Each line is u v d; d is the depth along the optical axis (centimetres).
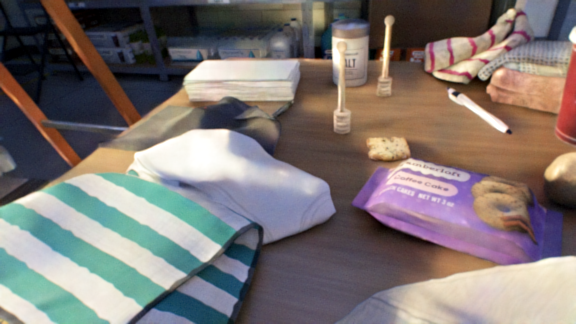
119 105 103.6
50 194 28.7
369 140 41.5
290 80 52.6
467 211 25.7
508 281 24.3
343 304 24.7
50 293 21.6
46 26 270.9
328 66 65.7
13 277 23.1
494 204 25.7
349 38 52.5
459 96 49.0
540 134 40.9
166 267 23.3
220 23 303.3
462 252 27.1
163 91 269.7
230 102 49.7
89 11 301.5
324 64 66.8
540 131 41.5
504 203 25.7
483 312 23.2
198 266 23.7
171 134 46.1
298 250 29.1
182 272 23.0
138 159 39.7
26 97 119.2
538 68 45.8
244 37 254.5
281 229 29.5
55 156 198.5
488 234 24.7
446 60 53.5
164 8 318.7
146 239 25.6
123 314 20.0
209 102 55.9
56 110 254.3
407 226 28.0
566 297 22.8
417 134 43.0
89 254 24.5
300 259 28.3
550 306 23.0
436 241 27.4
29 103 120.5
